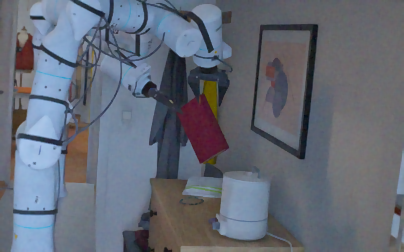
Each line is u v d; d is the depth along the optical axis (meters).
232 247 2.127
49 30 2.370
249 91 3.097
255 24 3.050
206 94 3.614
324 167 2.099
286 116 2.477
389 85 1.670
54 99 1.657
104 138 4.014
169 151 3.999
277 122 2.587
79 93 9.606
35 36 2.375
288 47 2.494
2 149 5.979
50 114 1.664
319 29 2.206
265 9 2.891
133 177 4.107
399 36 1.623
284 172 2.507
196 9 1.946
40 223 1.759
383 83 1.706
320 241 2.090
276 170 2.609
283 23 2.617
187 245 2.101
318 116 2.179
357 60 1.882
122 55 2.438
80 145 8.509
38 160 1.661
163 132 4.032
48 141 1.658
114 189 4.096
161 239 2.641
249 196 2.165
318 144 2.165
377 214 1.696
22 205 1.745
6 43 5.827
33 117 1.660
